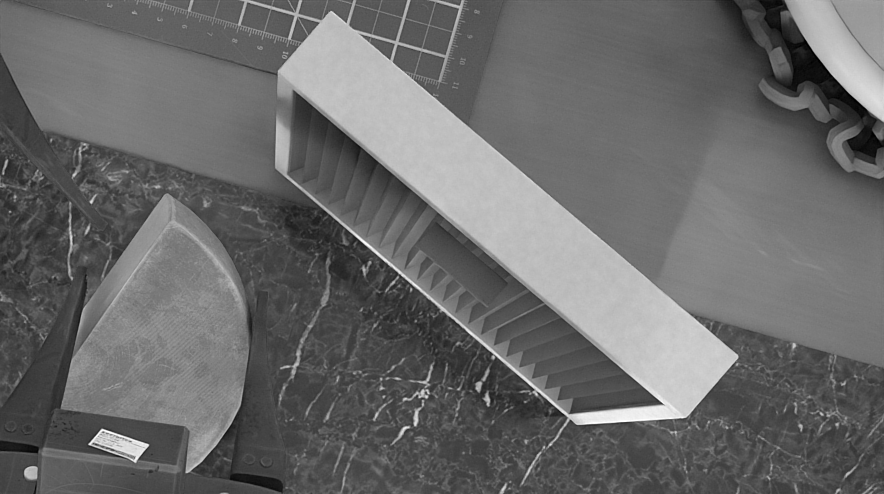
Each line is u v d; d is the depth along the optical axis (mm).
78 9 900
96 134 901
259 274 898
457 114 898
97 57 902
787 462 894
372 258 898
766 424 895
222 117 901
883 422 895
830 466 894
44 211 899
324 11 900
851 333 897
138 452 538
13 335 897
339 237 898
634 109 901
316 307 897
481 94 901
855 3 863
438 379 896
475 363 896
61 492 543
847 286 898
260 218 899
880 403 895
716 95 901
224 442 895
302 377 896
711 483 894
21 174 900
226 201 899
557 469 894
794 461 894
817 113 889
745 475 894
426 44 900
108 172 900
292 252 898
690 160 900
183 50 902
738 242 899
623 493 894
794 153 900
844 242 899
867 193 900
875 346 897
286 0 900
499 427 895
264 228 899
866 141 893
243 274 898
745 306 898
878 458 894
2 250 898
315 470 894
